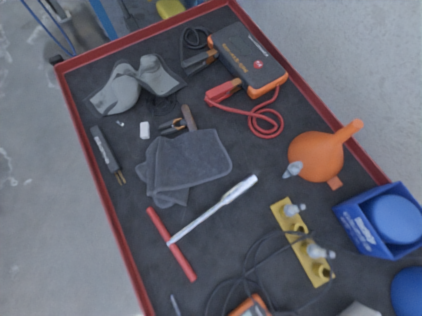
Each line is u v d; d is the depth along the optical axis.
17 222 1.227
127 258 0.354
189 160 0.404
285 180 0.399
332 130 0.428
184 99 0.464
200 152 0.401
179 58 0.503
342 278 0.343
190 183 0.390
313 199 0.385
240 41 0.458
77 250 1.165
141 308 0.319
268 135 0.423
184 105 0.459
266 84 0.427
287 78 0.473
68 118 1.444
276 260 0.355
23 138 1.405
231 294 0.341
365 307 0.308
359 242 0.341
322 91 0.665
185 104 0.460
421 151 0.484
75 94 0.480
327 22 0.540
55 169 1.325
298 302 0.334
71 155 1.353
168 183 0.377
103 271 1.126
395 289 0.329
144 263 0.361
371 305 0.330
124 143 0.435
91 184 1.285
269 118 0.424
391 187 0.340
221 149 0.417
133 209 0.391
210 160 0.400
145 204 0.393
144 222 0.383
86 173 1.309
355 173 0.398
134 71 0.476
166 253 0.365
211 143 0.417
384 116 0.522
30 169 1.331
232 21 0.536
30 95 1.518
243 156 0.417
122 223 0.384
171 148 0.415
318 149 0.353
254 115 0.422
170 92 0.457
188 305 0.338
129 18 0.878
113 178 0.412
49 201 1.260
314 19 0.569
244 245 0.364
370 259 0.350
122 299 1.081
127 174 0.413
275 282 0.344
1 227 1.221
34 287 1.114
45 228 1.210
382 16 0.429
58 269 1.137
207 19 0.542
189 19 0.544
